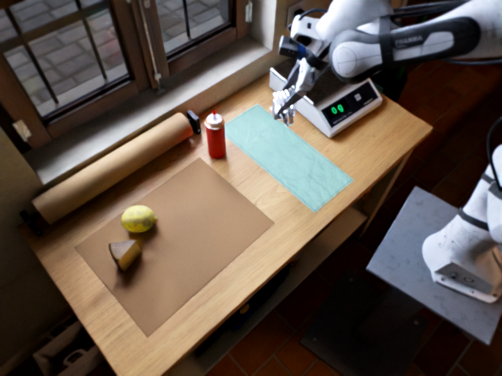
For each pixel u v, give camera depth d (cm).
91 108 116.5
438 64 291.3
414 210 117.6
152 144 119.3
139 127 122.8
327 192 122.0
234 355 175.3
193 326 98.6
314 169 126.6
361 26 75.1
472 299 103.0
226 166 126.5
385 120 140.1
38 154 115.7
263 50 145.5
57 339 159.0
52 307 152.9
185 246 110.6
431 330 184.0
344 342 178.6
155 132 120.7
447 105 267.6
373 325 159.7
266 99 144.0
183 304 101.5
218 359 149.8
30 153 115.8
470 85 279.6
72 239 110.7
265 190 121.9
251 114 139.4
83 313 99.5
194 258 108.6
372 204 179.1
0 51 90.3
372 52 69.2
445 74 285.3
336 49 72.7
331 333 180.6
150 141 119.2
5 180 100.4
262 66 148.1
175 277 105.4
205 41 132.9
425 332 183.4
